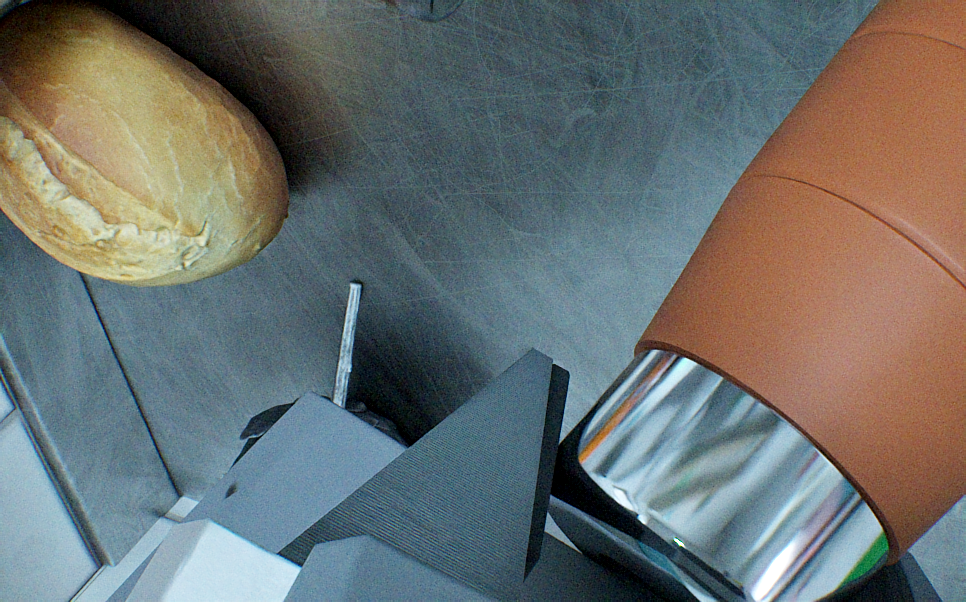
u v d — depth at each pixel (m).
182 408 0.752
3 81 0.534
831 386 0.106
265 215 0.565
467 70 0.501
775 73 0.436
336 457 0.170
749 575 0.105
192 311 0.688
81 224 0.543
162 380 0.745
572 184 0.509
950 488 0.112
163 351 0.726
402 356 0.623
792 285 0.110
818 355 0.107
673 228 0.497
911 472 0.108
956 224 0.107
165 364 0.733
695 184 0.480
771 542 0.105
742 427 0.107
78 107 0.525
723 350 0.110
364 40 0.518
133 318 0.722
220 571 0.071
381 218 0.574
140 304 0.710
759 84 0.442
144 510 0.792
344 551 0.053
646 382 0.113
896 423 0.107
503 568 0.090
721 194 0.477
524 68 0.487
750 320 0.110
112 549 0.775
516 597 0.088
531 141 0.506
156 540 0.790
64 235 0.549
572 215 0.519
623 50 0.461
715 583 0.104
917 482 0.109
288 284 0.634
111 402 0.756
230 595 0.069
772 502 0.106
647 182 0.490
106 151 0.525
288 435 0.185
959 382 0.107
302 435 0.181
